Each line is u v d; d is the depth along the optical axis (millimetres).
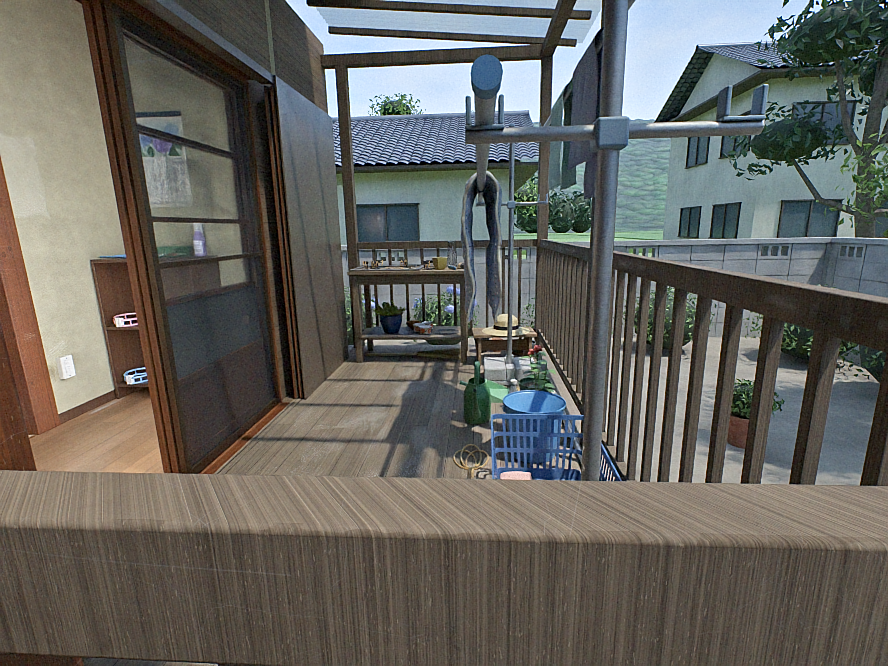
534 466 1968
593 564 151
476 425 2388
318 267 3021
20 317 2278
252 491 178
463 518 159
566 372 2706
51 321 2452
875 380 4269
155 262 1695
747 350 5353
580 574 152
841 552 144
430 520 158
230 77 2214
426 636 162
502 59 3446
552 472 1855
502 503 167
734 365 935
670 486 176
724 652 155
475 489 177
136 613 168
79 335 2623
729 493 171
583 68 1565
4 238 2203
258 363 2585
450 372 3274
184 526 159
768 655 155
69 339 2559
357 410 2617
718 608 152
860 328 595
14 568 167
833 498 167
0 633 175
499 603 157
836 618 150
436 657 164
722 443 974
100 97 1564
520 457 2009
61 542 163
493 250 1871
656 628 155
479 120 685
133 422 2511
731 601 151
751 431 845
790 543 145
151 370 1782
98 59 1537
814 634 152
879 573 145
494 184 1762
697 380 1075
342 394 2877
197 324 1965
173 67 1816
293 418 2522
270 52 2659
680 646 156
